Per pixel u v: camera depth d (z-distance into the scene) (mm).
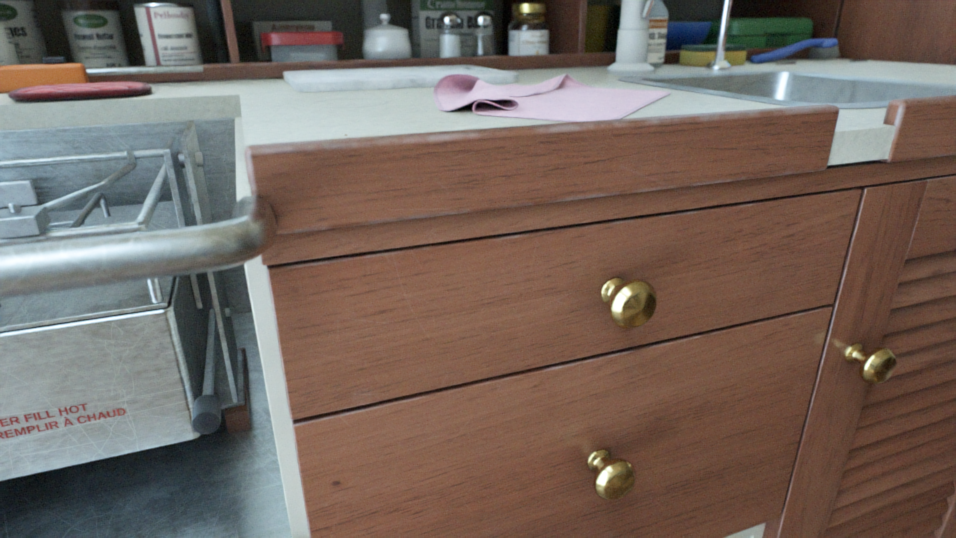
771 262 452
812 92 833
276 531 425
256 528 428
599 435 454
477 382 397
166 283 422
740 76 856
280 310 328
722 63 912
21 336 366
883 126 439
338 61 862
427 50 1122
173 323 398
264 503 450
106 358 389
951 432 655
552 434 436
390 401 378
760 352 485
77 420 396
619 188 371
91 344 382
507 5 1233
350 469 383
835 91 800
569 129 344
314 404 356
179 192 472
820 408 544
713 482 527
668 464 496
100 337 383
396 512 410
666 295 426
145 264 239
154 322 391
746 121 387
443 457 407
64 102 610
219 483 470
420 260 347
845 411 561
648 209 392
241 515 439
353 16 1161
